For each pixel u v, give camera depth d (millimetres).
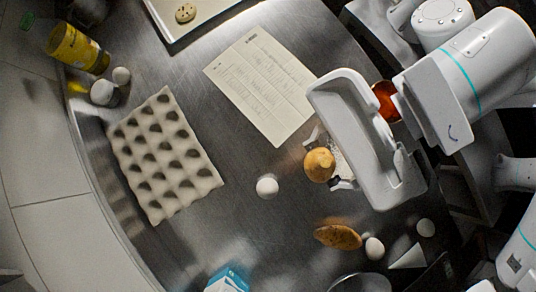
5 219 122
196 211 434
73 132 345
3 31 169
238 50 454
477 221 601
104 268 255
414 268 422
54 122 304
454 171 975
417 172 233
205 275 425
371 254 392
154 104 431
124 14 465
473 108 154
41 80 291
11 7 184
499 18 113
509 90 127
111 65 455
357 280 417
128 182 420
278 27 458
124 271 292
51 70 334
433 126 166
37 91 272
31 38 268
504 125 1348
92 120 409
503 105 200
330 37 456
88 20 422
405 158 228
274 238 431
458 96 157
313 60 453
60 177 269
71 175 299
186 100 448
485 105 147
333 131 268
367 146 250
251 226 432
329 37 456
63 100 355
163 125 427
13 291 78
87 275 213
